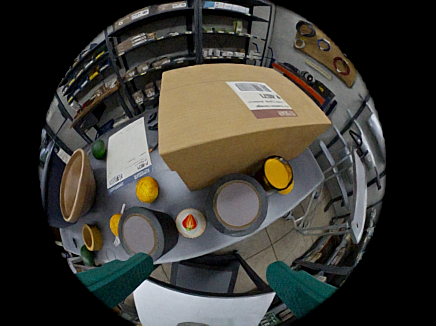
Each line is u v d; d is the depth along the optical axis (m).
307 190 0.299
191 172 0.194
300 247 0.884
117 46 0.334
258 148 0.179
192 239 0.248
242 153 0.188
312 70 0.716
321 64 0.504
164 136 0.128
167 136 0.128
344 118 0.616
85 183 0.189
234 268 0.698
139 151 0.351
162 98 0.165
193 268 0.624
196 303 0.200
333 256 0.370
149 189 0.265
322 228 0.481
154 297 0.190
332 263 0.313
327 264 0.352
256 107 0.155
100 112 0.945
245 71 0.232
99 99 0.688
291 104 0.172
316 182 0.310
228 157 0.186
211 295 0.235
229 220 0.179
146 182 0.272
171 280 0.622
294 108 0.167
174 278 0.635
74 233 0.169
